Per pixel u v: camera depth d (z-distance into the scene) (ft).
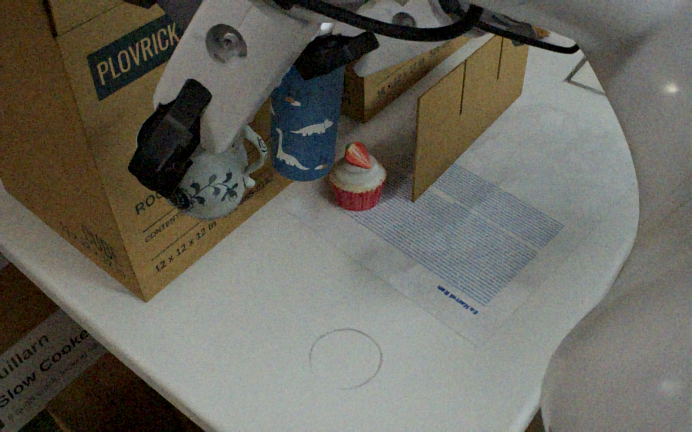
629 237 2.453
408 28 0.779
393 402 1.975
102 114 1.789
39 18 1.545
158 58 1.870
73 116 1.763
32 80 1.822
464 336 2.143
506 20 1.391
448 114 2.538
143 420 3.888
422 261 2.392
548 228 2.493
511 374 2.030
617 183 2.673
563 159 2.796
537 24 0.682
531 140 2.898
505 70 2.852
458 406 1.955
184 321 2.221
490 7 0.637
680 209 0.565
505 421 1.909
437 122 2.484
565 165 2.766
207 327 2.202
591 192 2.637
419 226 2.523
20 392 3.908
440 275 2.340
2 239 2.543
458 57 3.440
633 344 0.335
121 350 2.156
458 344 2.124
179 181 1.246
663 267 0.390
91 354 4.340
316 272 2.371
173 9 1.071
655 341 0.324
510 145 2.874
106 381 3.455
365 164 2.486
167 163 1.091
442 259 2.396
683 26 0.643
